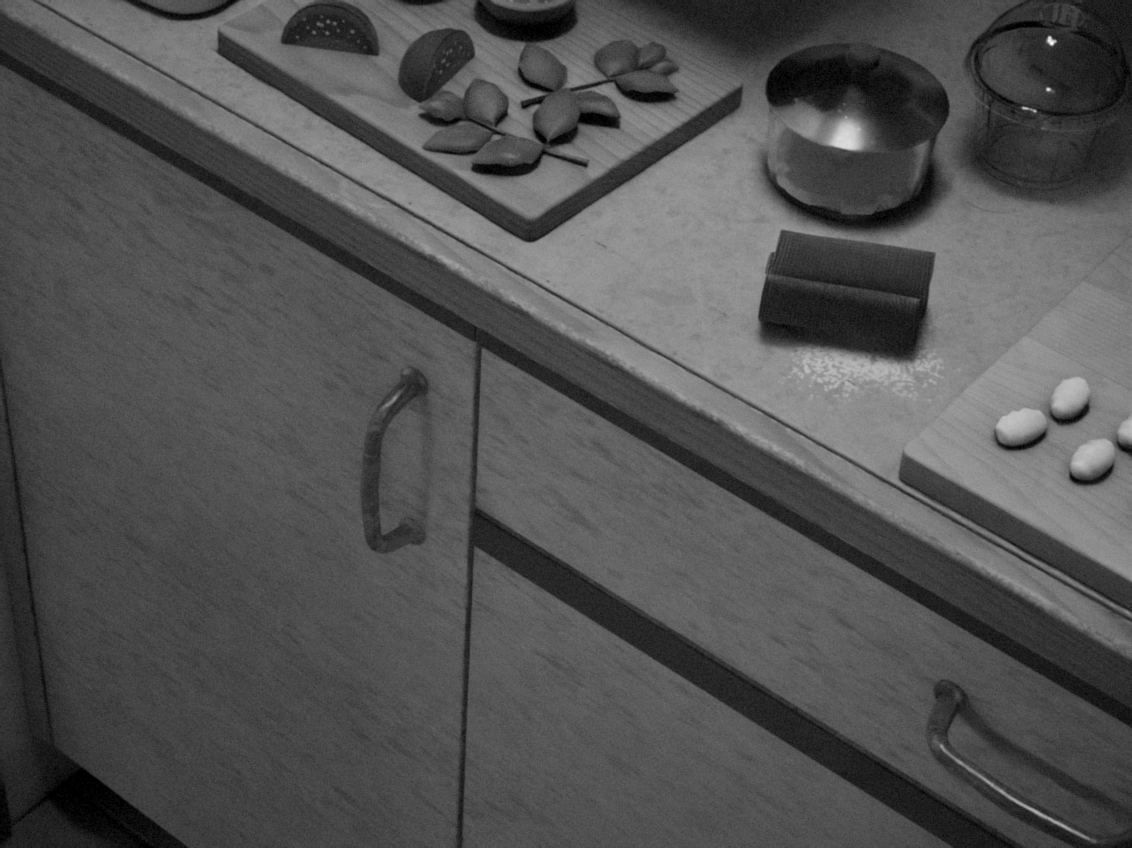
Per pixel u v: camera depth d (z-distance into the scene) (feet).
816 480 4.164
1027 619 4.007
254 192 4.781
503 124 4.726
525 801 5.440
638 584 4.753
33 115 5.281
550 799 5.368
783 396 4.295
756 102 4.925
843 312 4.325
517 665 5.175
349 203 4.620
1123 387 4.262
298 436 5.261
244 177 4.777
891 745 4.511
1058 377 4.272
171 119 4.835
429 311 4.722
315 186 4.655
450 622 5.255
